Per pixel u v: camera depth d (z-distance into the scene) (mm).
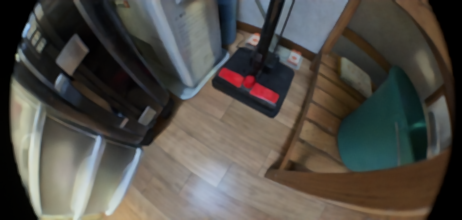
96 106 159
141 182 395
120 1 232
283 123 490
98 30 121
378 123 162
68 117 121
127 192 371
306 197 379
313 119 343
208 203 381
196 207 373
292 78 532
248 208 374
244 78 478
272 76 534
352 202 67
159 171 417
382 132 148
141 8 223
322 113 350
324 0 330
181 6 249
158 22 243
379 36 267
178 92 536
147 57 550
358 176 79
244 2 534
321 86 386
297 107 515
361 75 374
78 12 67
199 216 360
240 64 556
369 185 60
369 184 61
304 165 296
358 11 267
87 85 143
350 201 70
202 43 407
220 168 429
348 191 81
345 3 281
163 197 380
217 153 449
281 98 495
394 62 274
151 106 346
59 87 85
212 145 460
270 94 455
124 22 354
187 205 375
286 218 352
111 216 308
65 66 84
